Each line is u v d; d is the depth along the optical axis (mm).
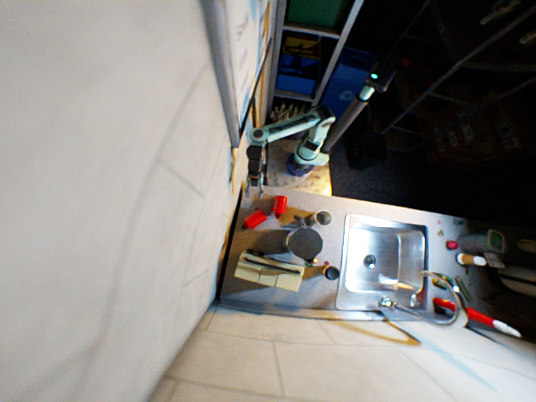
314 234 632
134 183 148
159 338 227
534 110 2237
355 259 954
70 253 91
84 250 102
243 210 853
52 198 78
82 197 97
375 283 908
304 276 766
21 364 78
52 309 83
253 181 563
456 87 1679
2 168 59
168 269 244
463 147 1587
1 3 56
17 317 72
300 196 886
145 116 142
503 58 904
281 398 247
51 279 81
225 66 251
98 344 117
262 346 405
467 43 954
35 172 68
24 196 66
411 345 443
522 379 413
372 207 882
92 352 113
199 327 452
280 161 1109
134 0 94
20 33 59
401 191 1901
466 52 919
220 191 488
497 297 740
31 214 69
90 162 99
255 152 498
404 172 1984
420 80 1536
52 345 87
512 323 707
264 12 428
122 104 113
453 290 446
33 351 80
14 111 59
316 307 721
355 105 587
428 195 1900
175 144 206
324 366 337
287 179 1072
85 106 86
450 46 949
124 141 125
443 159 1909
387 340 467
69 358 98
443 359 401
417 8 1802
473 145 1512
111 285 130
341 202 884
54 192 78
